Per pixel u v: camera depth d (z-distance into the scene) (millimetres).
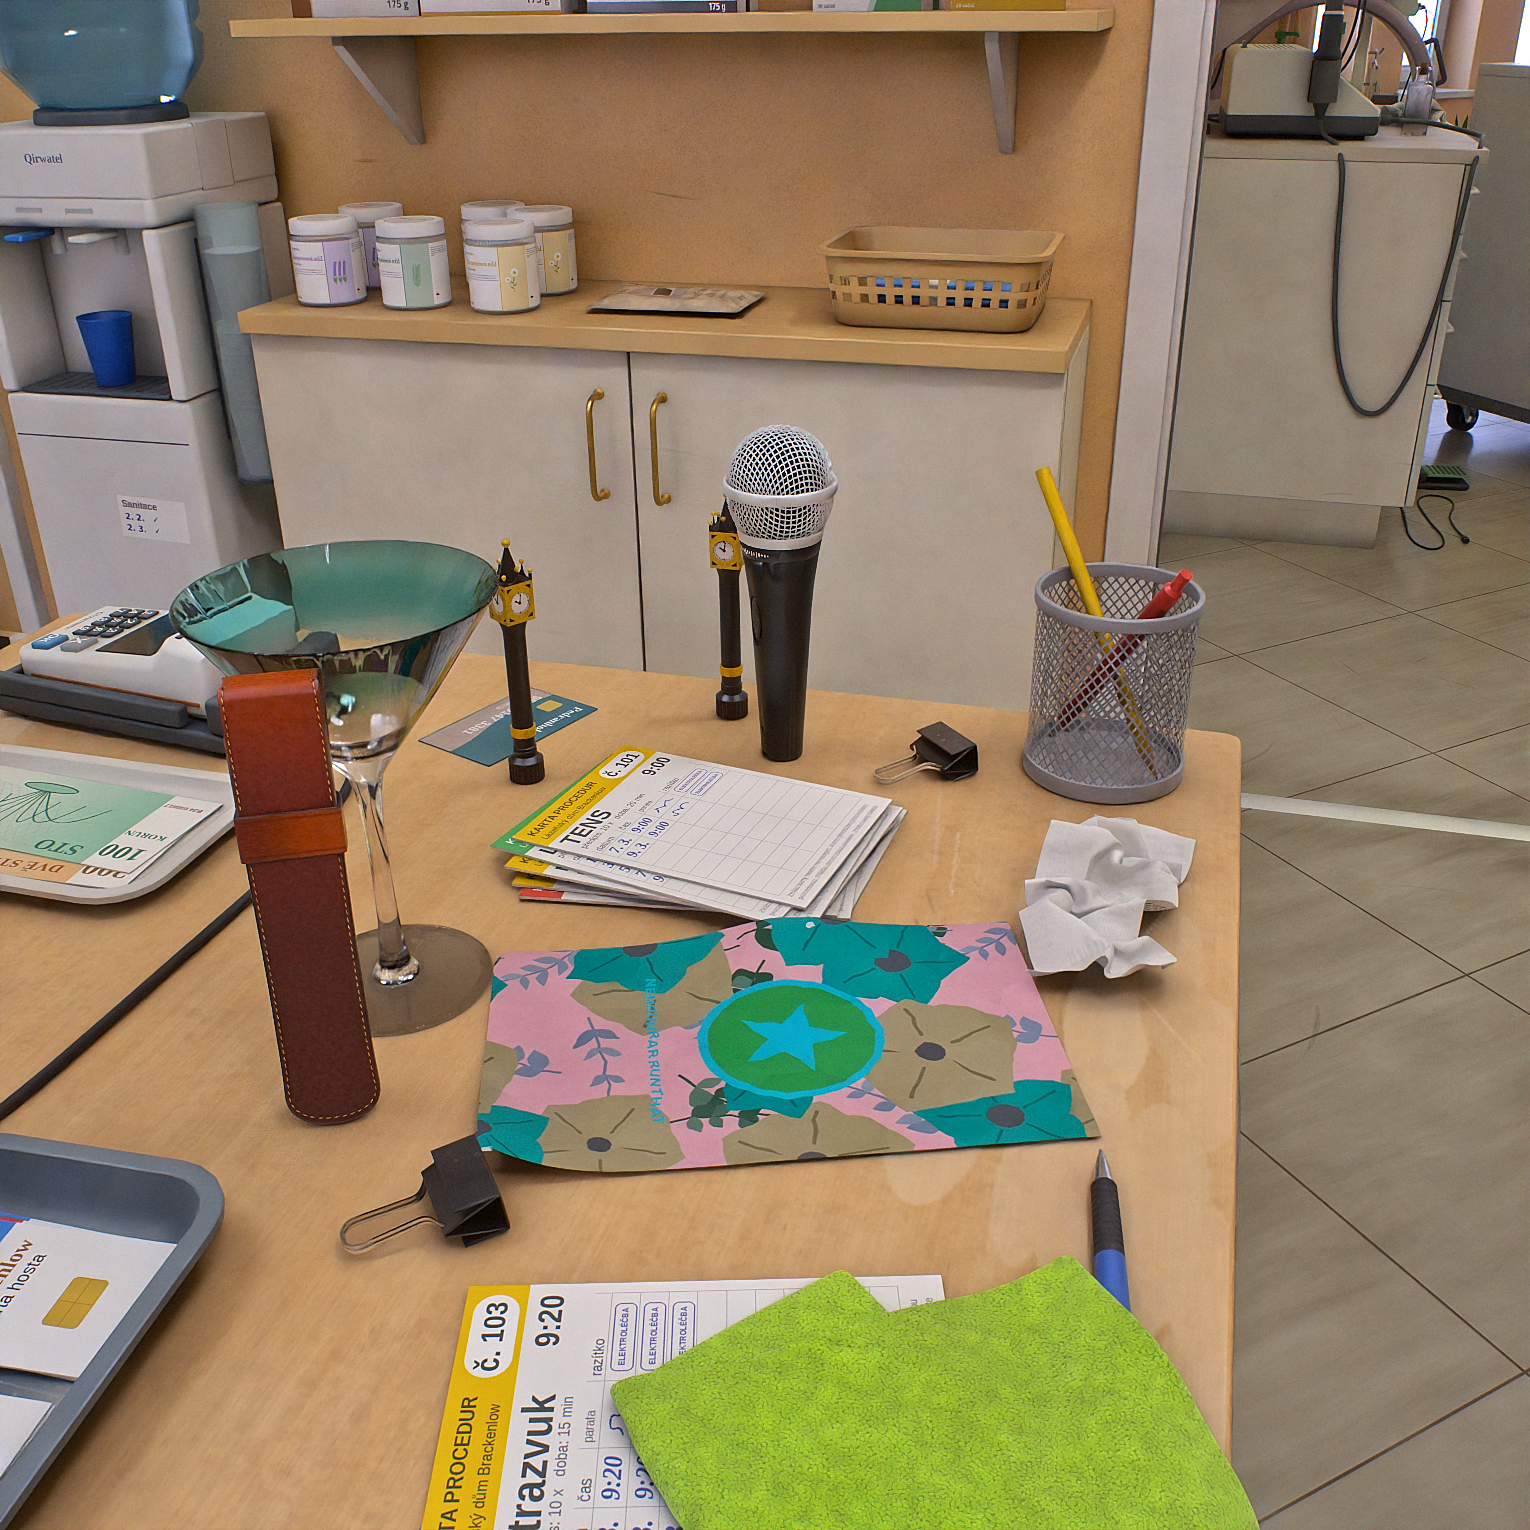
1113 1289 458
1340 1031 1781
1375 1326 1388
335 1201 509
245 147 2070
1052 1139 533
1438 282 3018
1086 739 808
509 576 727
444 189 2129
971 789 765
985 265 1718
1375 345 3103
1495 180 3786
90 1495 409
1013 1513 394
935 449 1794
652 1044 582
